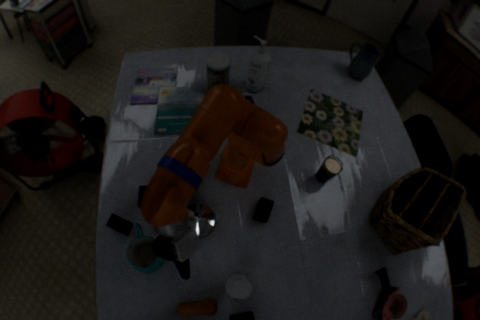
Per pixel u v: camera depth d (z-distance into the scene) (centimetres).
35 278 127.4
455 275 85.0
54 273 132.0
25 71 212.0
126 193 89.3
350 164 102.9
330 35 268.8
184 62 122.5
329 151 105.0
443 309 73.8
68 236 145.1
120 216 85.1
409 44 161.0
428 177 85.8
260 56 97.7
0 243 132.2
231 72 121.3
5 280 120.3
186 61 122.9
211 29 252.0
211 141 44.7
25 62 218.9
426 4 196.8
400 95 199.9
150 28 248.1
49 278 129.7
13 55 225.7
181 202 41.1
